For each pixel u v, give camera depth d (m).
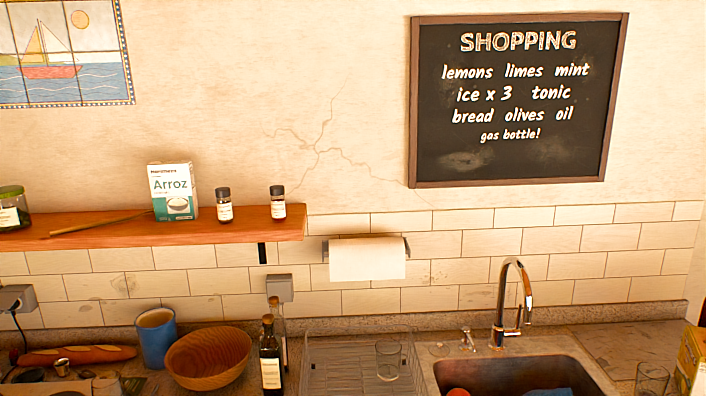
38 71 1.287
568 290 1.584
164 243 1.239
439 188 1.457
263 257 1.488
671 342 1.498
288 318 1.569
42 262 1.466
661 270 1.576
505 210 1.481
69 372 1.427
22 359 1.451
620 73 1.344
